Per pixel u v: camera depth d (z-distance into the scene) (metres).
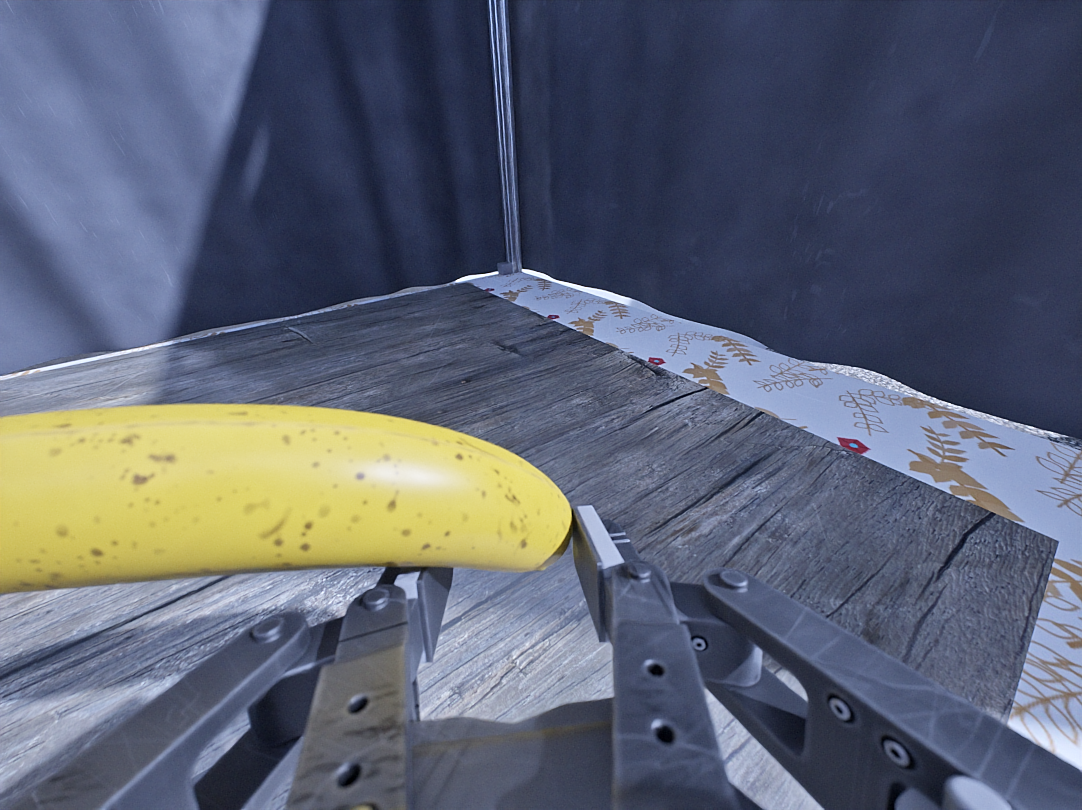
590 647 0.216
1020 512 0.285
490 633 0.224
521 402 0.439
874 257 0.417
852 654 0.058
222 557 0.064
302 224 0.693
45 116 0.489
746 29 0.439
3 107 0.467
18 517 0.054
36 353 0.583
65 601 0.251
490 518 0.085
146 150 0.549
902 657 0.206
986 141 0.338
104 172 0.540
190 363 0.564
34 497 0.055
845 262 0.431
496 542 0.088
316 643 0.074
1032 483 0.308
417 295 0.819
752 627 0.066
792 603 0.070
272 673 0.065
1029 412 0.366
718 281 0.578
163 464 0.060
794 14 0.407
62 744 0.187
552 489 0.108
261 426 0.067
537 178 0.826
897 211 0.390
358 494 0.069
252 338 0.641
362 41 0.638
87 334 0.601
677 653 0.054
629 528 0.284
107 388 0.506
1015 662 0.202
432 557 0.081
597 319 0.660
